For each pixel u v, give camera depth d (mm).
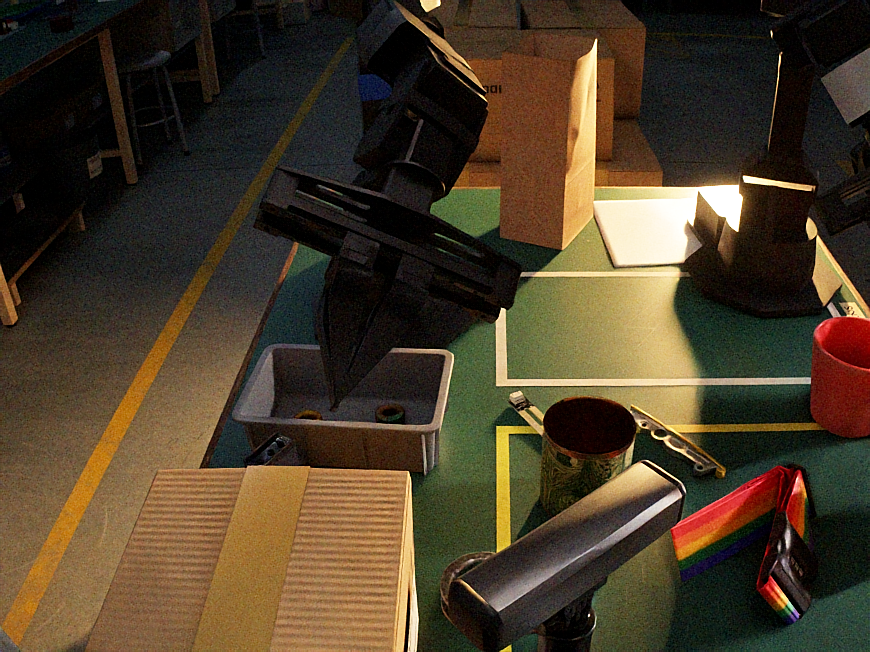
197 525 569
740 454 808
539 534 428
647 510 438
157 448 2019
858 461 786
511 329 1019
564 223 1164
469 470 811
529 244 1207
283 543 551
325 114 4163
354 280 430
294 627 492
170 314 2562
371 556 540
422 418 880
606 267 1141
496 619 385
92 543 1748
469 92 503
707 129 3796
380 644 480
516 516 756
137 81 4311
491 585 400
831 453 799
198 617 500
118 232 3104
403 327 439
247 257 2861
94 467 1962
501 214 1205
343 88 4549
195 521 573
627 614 654
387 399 909
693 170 3367
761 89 4361
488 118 2248
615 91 2569
